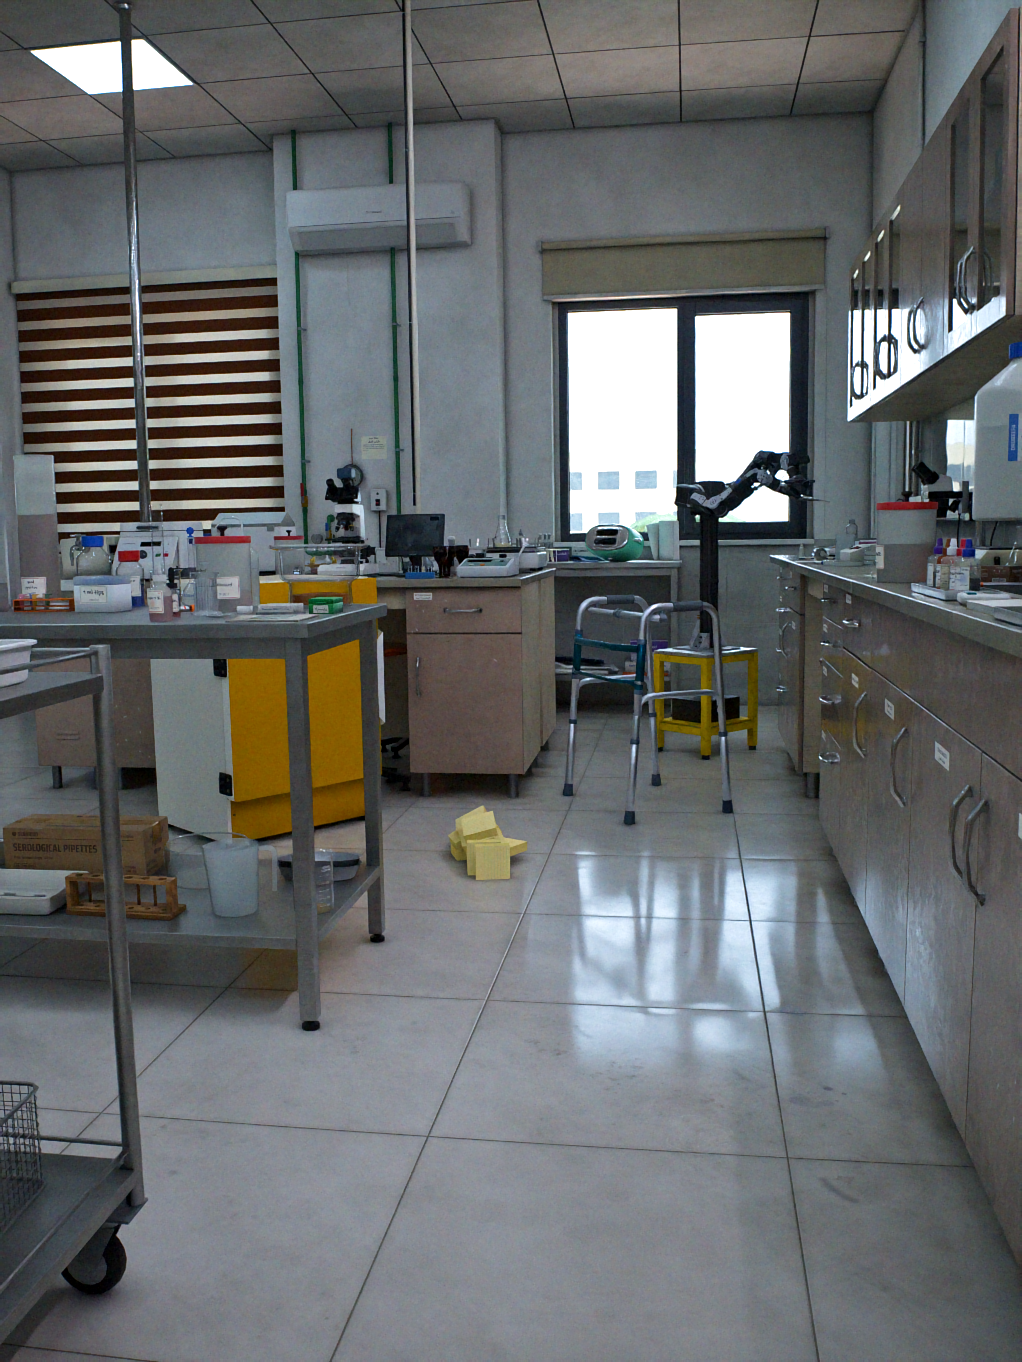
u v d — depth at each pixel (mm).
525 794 4625
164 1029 2450
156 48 5396
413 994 2624
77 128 6440
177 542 4761
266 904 2639
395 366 6639
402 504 6792
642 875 3509
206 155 6966
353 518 4630
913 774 2168
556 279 6741
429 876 3534
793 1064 2244
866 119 6398
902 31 5332
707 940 2940
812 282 6531
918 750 2122
